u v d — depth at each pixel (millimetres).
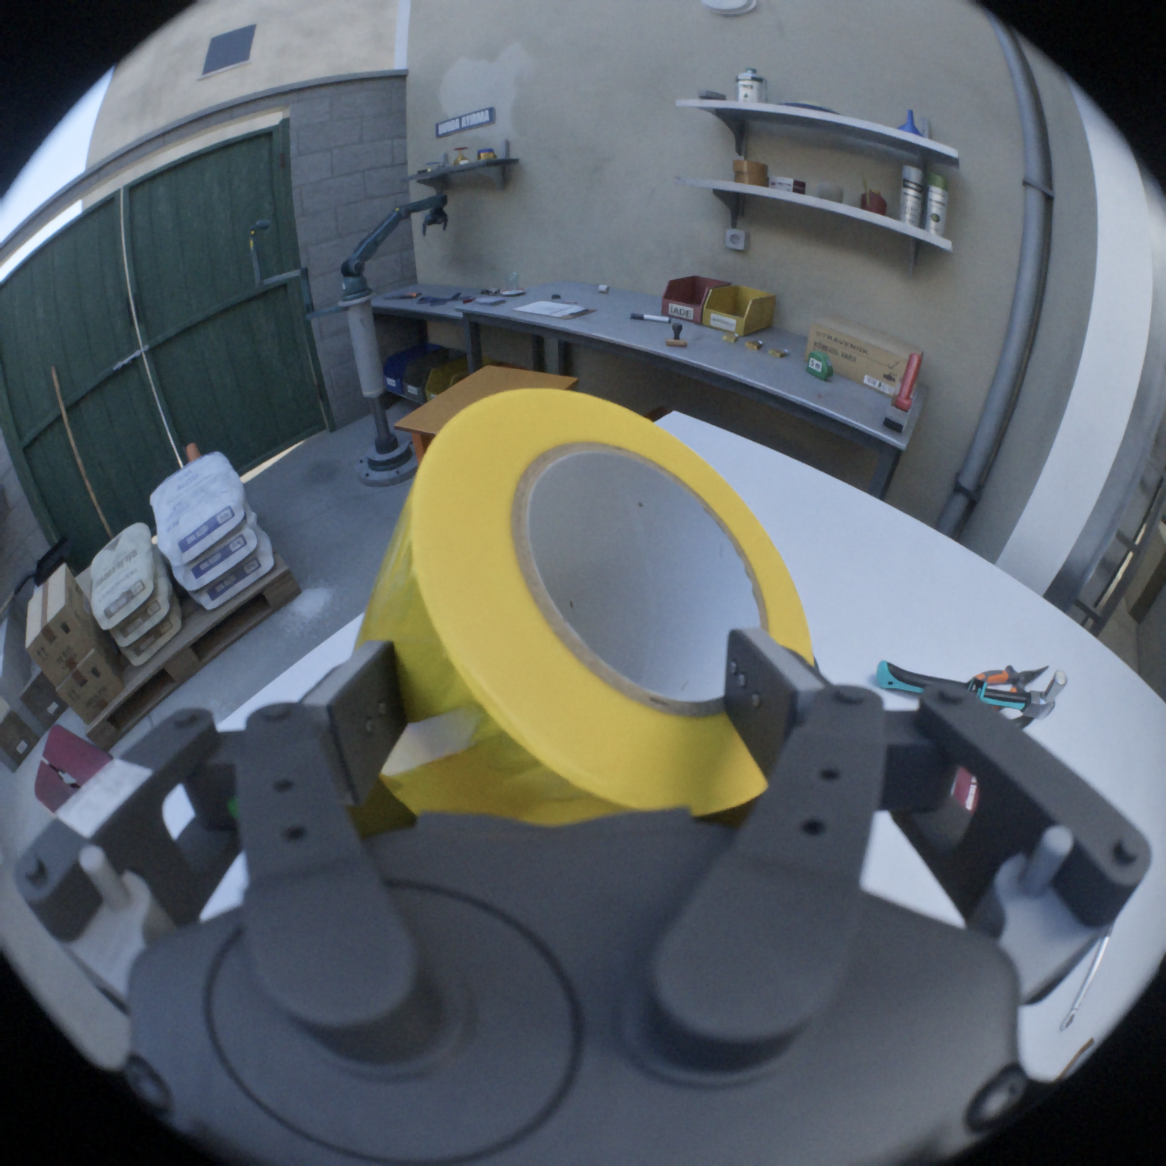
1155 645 1167
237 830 63
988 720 55
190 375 1828
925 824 61
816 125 898
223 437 2178
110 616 1126
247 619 1642
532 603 103
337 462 2476
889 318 1216
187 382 1832
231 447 2245
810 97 842
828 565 739
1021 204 615
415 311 2081
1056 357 612
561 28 1029
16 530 1111
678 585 176
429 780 123
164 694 1357
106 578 1162
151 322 1467
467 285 2387
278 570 1662
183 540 1318
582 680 99
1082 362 452
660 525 171
